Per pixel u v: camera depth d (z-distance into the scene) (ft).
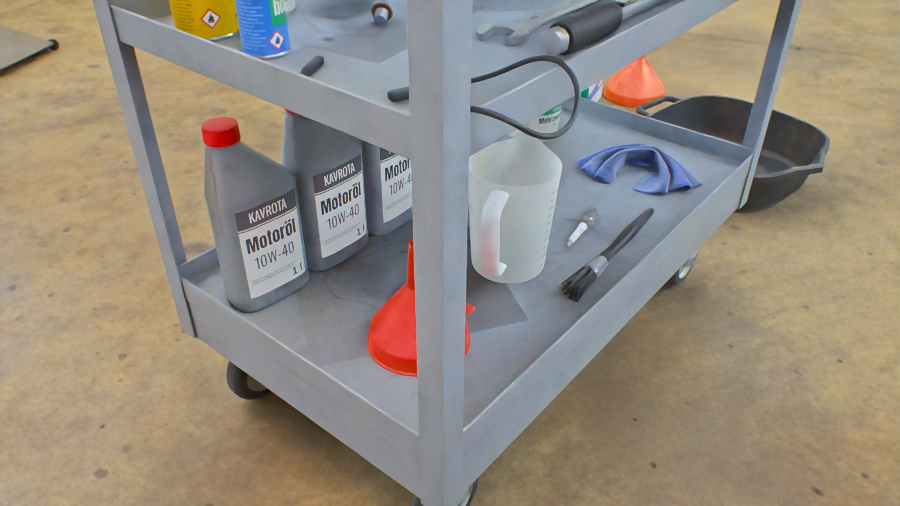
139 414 3.355
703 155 4.048
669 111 5.395
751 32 7.725
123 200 4.888
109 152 5.446
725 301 4.048
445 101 1.575
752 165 3.873
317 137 2.839
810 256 4.402
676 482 3.065
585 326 2.820
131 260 4.334
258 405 3.404
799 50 7.290
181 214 4.750
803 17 8.146
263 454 3.173
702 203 3.446
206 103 6.174
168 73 6.713
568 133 4.263
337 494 3.008
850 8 8.425
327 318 2.904
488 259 2.847
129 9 2.455
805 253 4.428
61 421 3.319
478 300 3.001
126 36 2.348
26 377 3.544
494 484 3.052
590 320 2.839
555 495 3.010
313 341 2.794
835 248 4.472
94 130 5.745
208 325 2.997
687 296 4.082
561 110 4.524
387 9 2.475
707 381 3.545
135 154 2.680
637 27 2.194
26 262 4.312
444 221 1.749
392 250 3.289
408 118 1.674
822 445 3.229
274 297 2.958
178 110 6.057
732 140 5.593
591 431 3.287
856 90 6.472
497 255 2.830
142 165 2.684
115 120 5.895
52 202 4.863
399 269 3.172
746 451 3.200
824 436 3.271
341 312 2.934
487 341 2.799
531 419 2.750
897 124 5.909
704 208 3.500
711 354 3.700
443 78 1.540
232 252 2.756
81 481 3.054
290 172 2.802
